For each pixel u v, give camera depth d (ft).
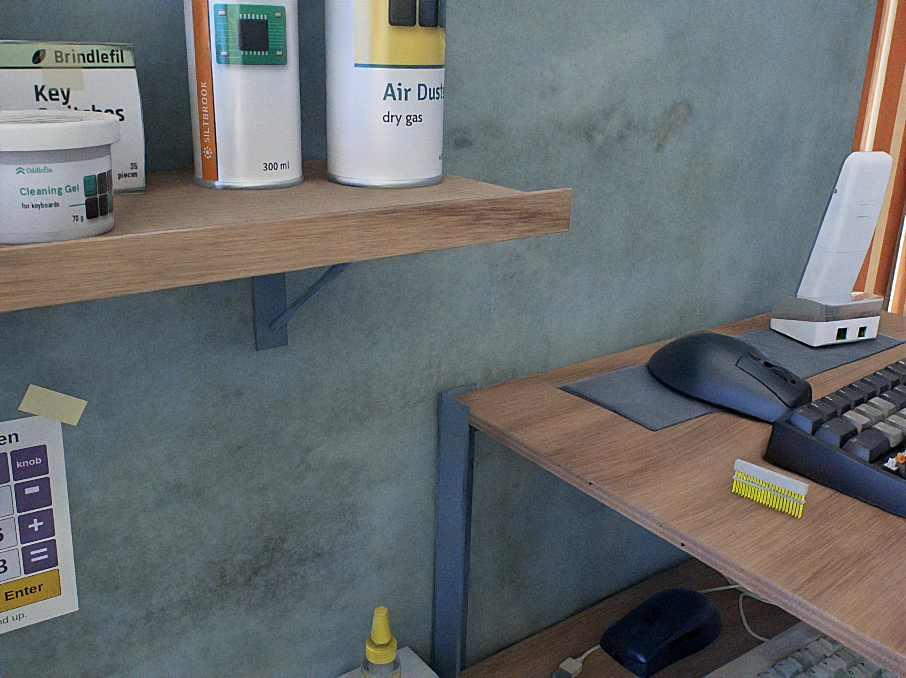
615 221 2.404
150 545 1.829
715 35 2.433
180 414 1.785
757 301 2.941
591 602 2.861
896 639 1.330
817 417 1.828
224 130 1.404
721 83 2.507
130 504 1.775
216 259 1.078
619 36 2.216
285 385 1.917
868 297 2.607
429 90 1.473
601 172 2.317
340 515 2.116
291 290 1.858
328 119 1.513
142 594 1.851
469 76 1.975
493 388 2.237
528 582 2.631
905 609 1.403
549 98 2.135
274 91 1.407
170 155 1.622
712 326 2.825
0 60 1.202
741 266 2.826
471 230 1.308
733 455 1.913
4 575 1.658
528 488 2.506
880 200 2.510
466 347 2.206
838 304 2.535
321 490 2.059
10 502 1.625
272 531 2.008
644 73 2.308
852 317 2.571
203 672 2.005
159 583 1.868
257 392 1.879
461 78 1.963
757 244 2.845
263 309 1.816
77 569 1.746
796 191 2.894
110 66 1.298
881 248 6.468
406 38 1.418
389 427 2.129
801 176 2.886
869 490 1.712
